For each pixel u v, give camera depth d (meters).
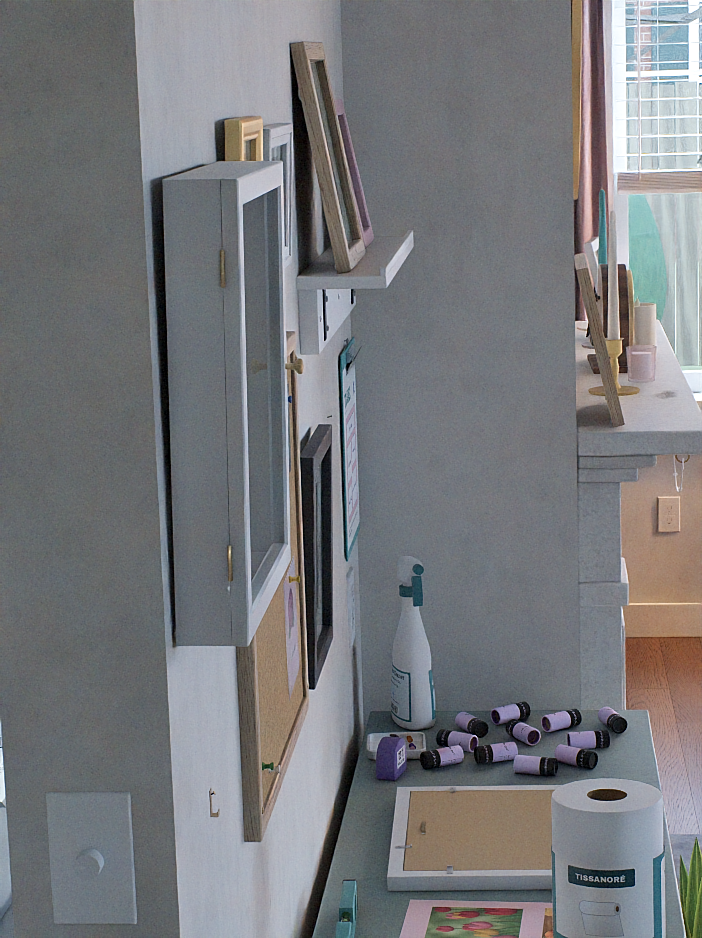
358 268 2.795
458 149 3.407
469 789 3.057
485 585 3.537
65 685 1.754
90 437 1.713
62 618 1.743
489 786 3.066
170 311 1.721
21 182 1.679
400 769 3.183
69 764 1.766
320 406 2.982
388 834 2.946
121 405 1.706
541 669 3.556
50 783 1.771
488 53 3.375
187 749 1.838
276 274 1.993
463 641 3.558
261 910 2.292
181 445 1.741
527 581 3.530
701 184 6.655
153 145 1.720
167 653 1.748
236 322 1.719
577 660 3.548
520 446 3.489
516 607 3.540
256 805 2.162
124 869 1.773
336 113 2.917
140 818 1.770
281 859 2.470
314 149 2.699
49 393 1.709
